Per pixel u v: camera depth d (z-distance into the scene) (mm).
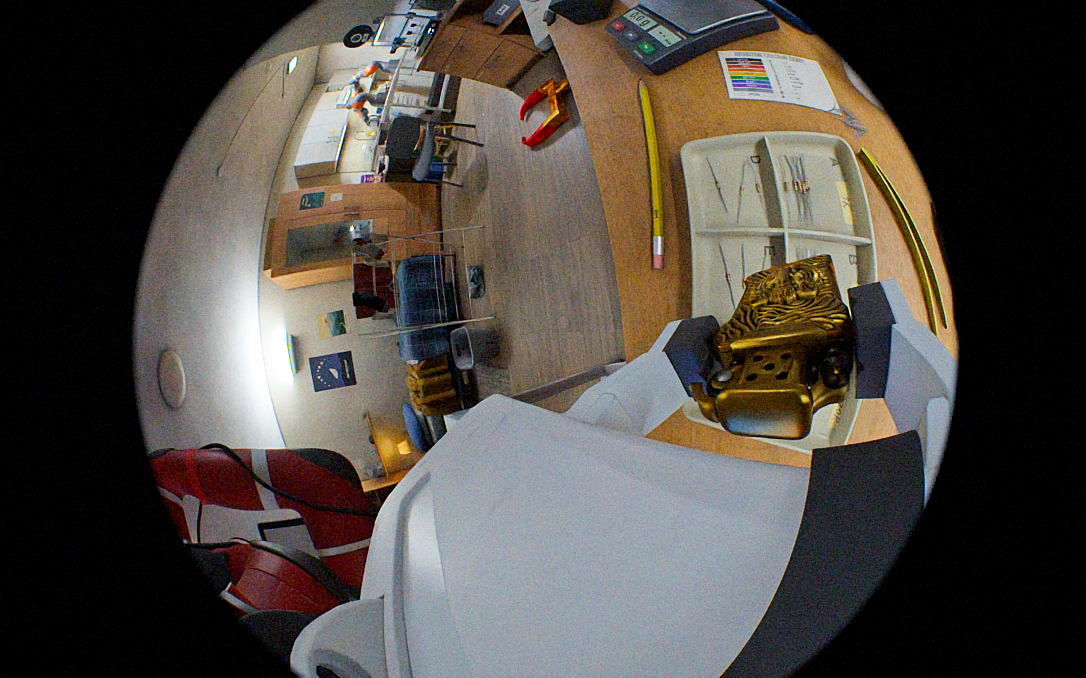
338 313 2428
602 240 1082
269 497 172
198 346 528
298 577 52
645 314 189
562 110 1001
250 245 1332
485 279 1997
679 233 153
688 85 101
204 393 549
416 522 52
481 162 1796
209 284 649
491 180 1712
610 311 1126
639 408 66
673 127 128
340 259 1969
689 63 88
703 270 141
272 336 1844
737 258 123
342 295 2454
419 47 675
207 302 644
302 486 228
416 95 2191
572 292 1288
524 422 60
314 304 2219
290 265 1602
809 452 84
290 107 1015
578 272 1231
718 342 53
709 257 137
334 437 2327
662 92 120
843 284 69
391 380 2864
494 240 1799
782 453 111
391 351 2873
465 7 521
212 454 105
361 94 1389
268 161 1172
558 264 1329
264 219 1569
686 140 125
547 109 1123
